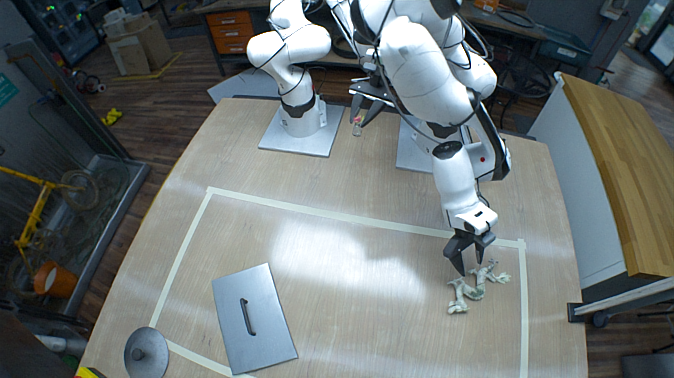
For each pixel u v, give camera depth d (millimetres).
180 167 924
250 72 2760
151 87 2803
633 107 1102
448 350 571
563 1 1771
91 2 3728
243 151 957
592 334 1170
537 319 589
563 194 1163
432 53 387
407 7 376
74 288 1315
